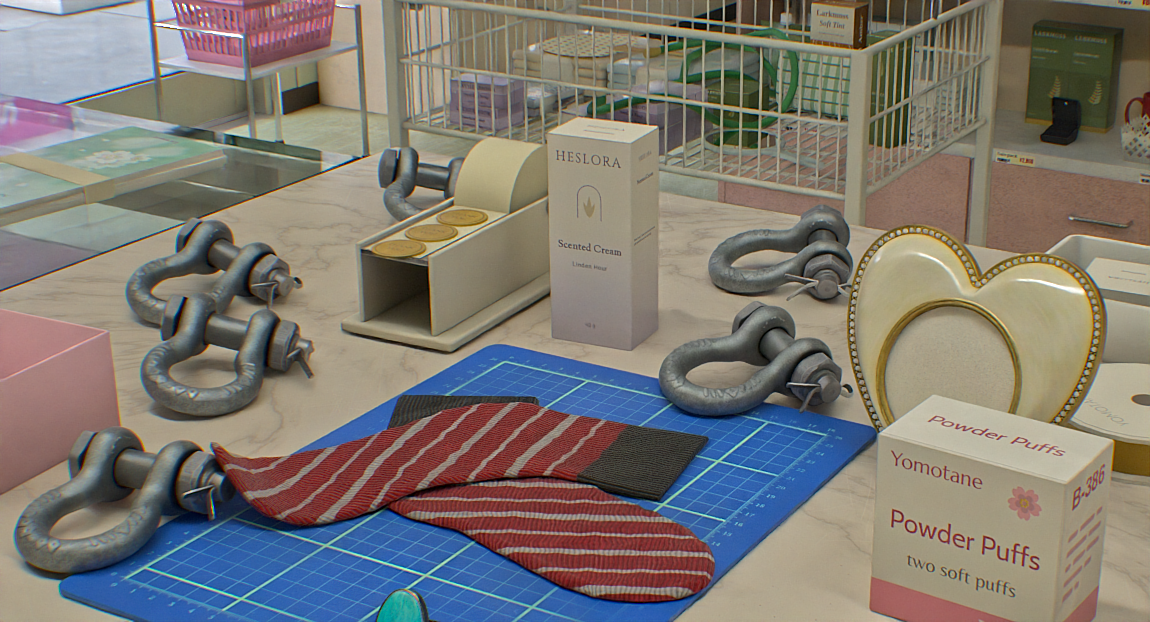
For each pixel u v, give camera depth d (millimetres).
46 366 782
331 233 1111
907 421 671
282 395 875
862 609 690
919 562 669
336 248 1084
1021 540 641
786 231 1040
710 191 4396
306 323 966
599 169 904
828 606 691
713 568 709
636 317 933
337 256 1070
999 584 652
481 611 679
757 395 849
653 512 749
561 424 830
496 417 829
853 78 2225
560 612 679
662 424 842
